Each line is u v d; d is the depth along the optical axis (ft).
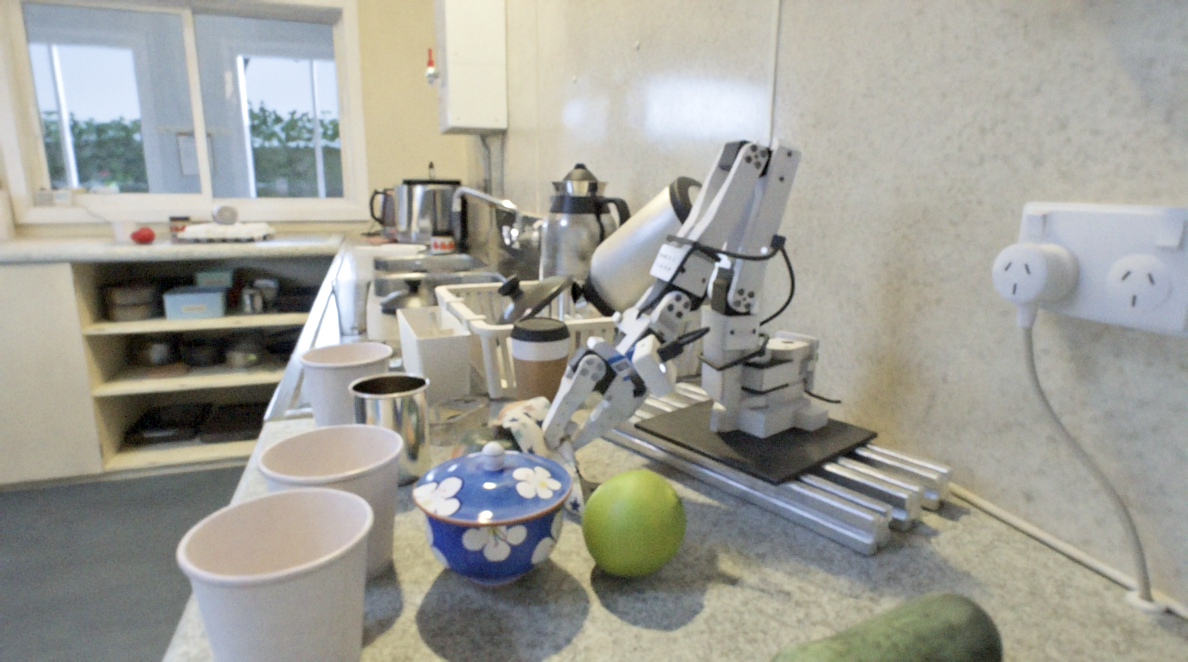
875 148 2.094
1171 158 1.323
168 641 5.523
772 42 2.571
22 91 9.094
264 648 1.013
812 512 1.650
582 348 1.837
